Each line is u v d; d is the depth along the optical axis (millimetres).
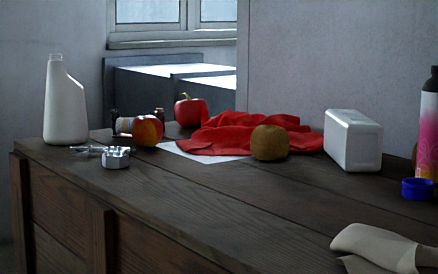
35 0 2483
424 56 1321
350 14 1476
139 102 2556
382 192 1072
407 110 1375
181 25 2963
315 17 1570
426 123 1081
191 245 865
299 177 1162
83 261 1187
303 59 1623
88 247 1109
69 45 2603
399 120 1396
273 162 1269
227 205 997
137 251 996
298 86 1650
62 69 1373
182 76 2308
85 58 2655
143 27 2850
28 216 1406
